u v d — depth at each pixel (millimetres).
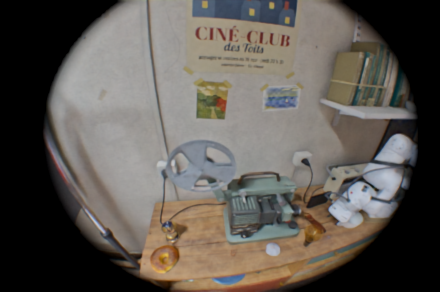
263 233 569
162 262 475
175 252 505
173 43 457
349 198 486
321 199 716
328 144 760
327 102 579
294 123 667
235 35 473
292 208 544
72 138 537
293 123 666
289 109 631
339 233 592
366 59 430
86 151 573
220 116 597
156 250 501
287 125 666
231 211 481
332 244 548
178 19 427
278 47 510
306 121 672
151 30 429
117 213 762
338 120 685
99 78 464
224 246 558
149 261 481
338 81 526
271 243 540
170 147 626
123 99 510
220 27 456
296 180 847
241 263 498
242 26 463
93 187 659
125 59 453
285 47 513
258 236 557
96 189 667
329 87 572
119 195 704
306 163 702
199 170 407
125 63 459
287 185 534
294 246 554
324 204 747
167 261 473
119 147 590
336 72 530
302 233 605
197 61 494
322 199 719
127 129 562
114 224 802
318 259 592
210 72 517
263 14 454
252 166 745
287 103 616
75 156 573
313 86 600
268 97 591
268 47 506
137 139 587
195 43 467
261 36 486
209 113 584
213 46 480
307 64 554
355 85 472
